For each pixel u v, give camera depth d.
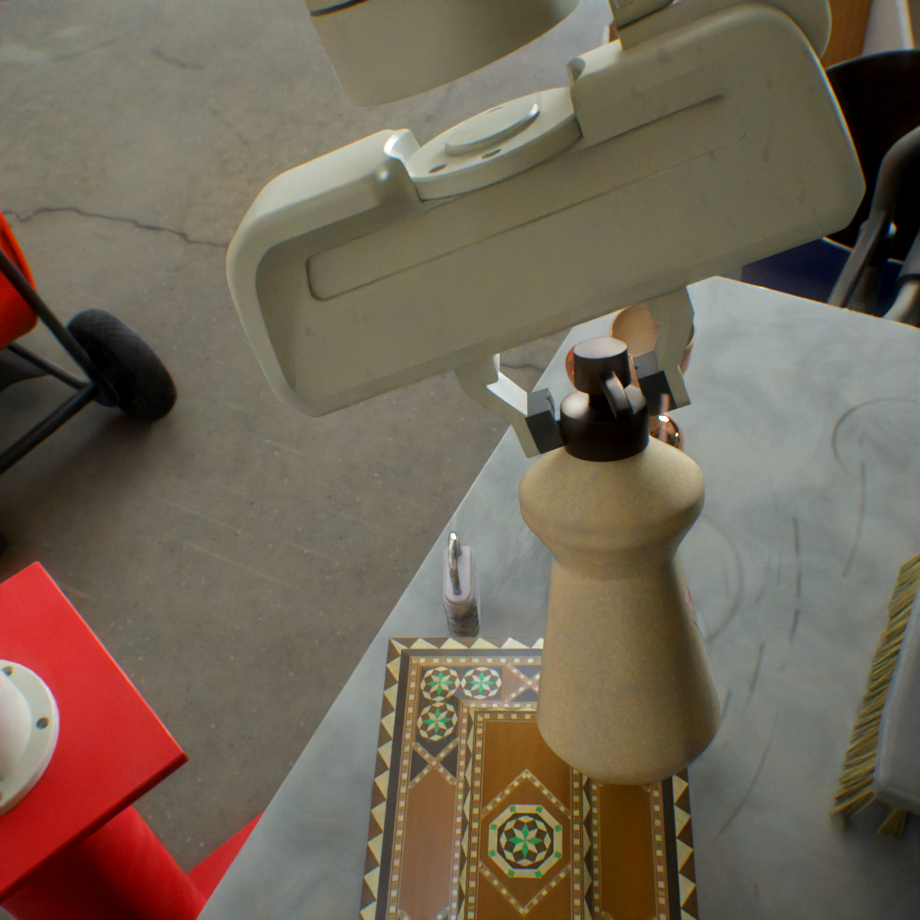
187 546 1.852
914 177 1.666
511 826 0.497
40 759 0.814
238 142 2.479
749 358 0.743
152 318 2.179
